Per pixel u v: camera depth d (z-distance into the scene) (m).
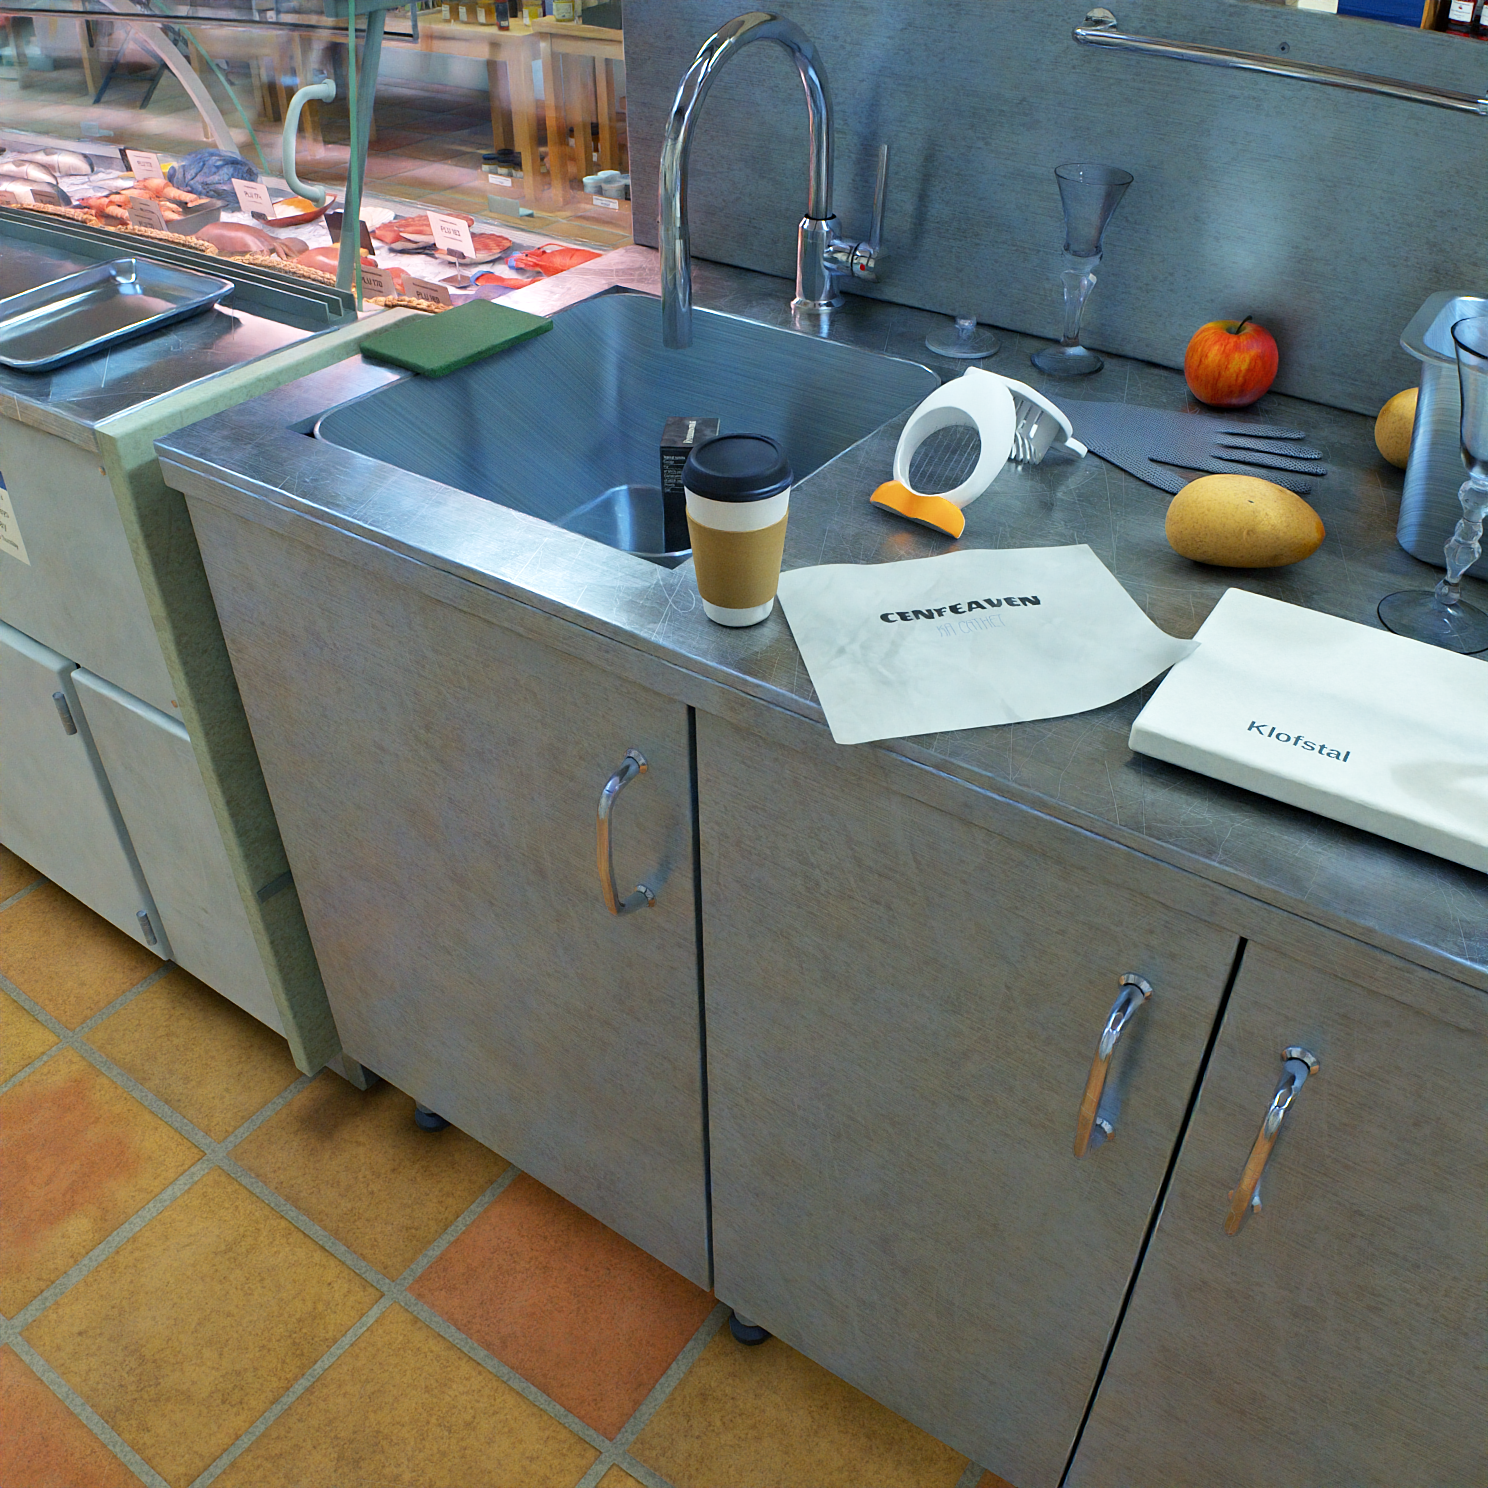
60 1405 1.319
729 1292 1.251
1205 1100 0.767
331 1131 1.608
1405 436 0.976
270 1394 1.345
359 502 0.963
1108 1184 0.854
